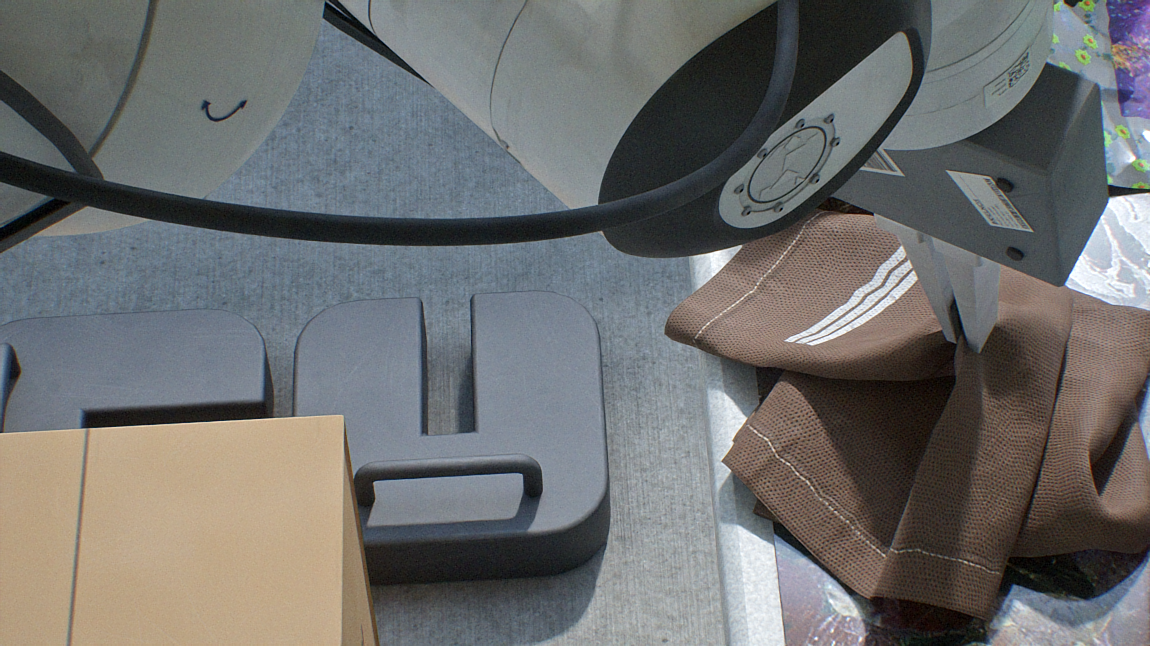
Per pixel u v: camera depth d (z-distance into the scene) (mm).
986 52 808
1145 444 1112
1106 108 1229
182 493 1670
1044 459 1082
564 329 2063
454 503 1963
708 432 1143
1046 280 934
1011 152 869
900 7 732
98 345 2067
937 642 1062
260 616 1611
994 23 800
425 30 762
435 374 2110
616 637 1952
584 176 733
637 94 715
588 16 723
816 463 1101
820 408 1111
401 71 2320
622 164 722
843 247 1178
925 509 1049
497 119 754
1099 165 913
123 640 1604
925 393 1112
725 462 1108
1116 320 1132
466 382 2104
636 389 2095
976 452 1060
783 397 1117
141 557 1641
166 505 1665
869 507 1089
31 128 513
